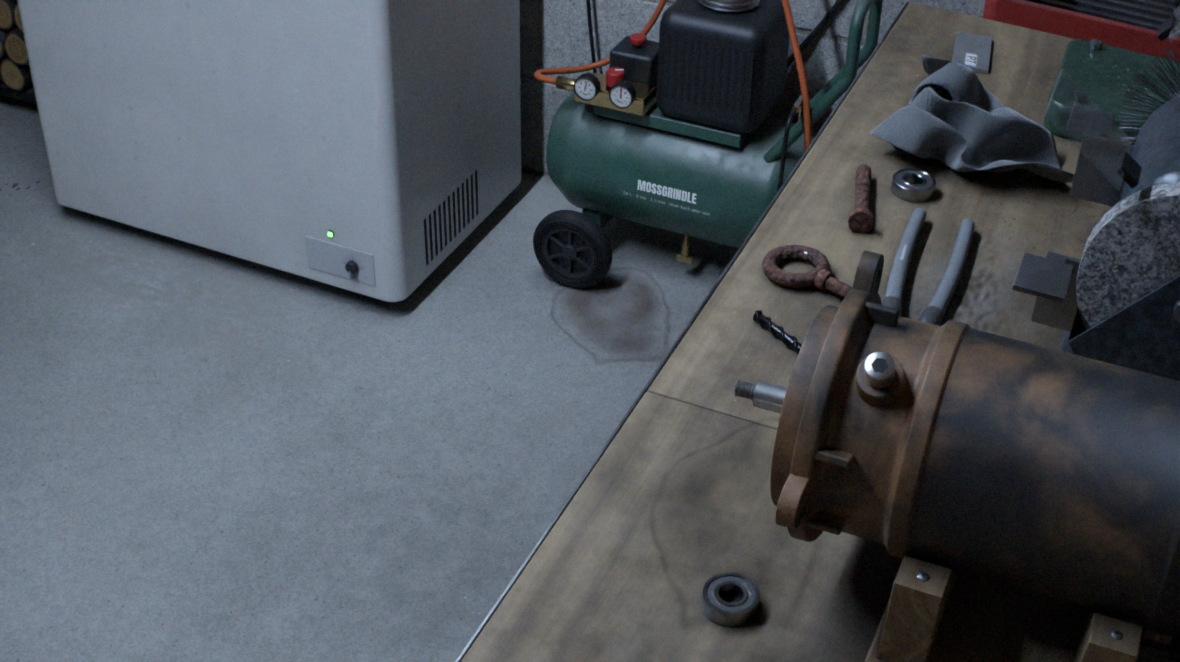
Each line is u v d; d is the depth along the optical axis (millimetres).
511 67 2744
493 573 2098
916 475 730
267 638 1980
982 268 1145
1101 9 1914
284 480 2251
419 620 2018
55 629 1974
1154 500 688
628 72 2549
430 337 2570
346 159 2435
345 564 2105
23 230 2848
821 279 1102
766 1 2439
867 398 740
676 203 2558
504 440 2343
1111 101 1328
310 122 2424
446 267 2755
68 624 1983
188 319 2601
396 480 2259
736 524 899
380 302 2656
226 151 2551
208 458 2289
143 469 2262
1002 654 788
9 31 3142
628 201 2605
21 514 2166
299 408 2399
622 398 2438
